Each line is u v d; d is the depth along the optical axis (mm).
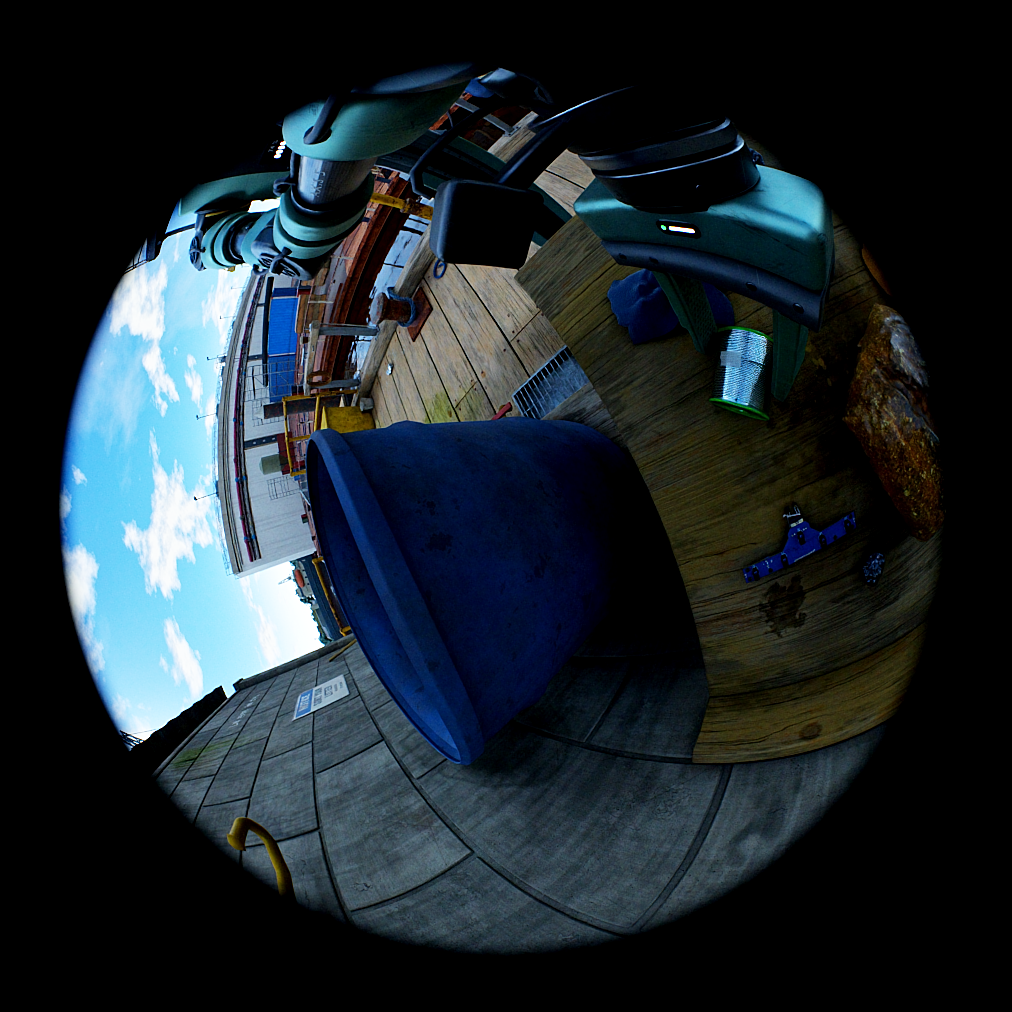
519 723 414
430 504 229
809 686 104
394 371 2225
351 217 88
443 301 1537
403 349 2032
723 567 192
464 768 316
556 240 205
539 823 169
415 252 1393
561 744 312
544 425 491
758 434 147
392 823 186
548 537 295
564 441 456
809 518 123
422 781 294
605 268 187
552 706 426
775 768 73
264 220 84
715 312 134
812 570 123
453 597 201
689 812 99
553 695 461
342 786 271
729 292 121
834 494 101
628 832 112
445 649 174
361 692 804
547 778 248
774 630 153
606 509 408
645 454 227
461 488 259
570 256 204
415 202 810
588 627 369
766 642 159
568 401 680
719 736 146
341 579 577
